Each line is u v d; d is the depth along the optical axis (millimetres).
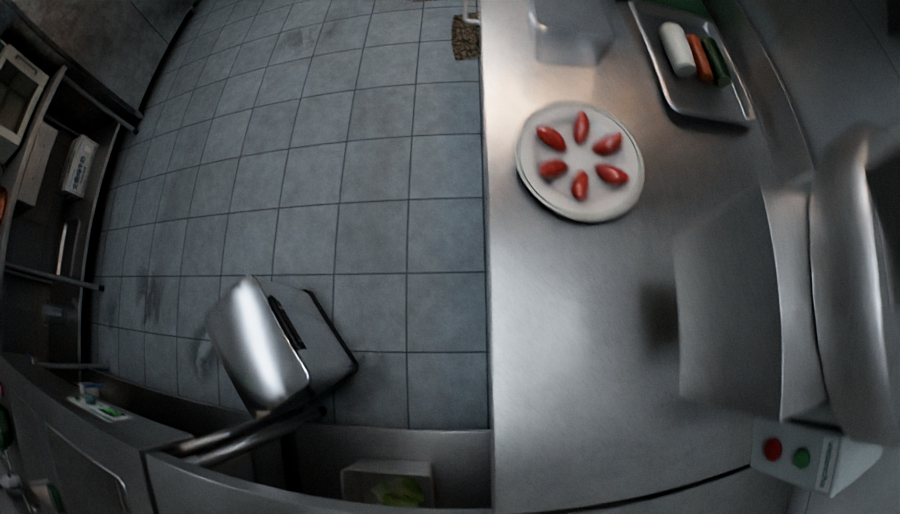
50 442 379
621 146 489
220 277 1331
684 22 572
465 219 1371
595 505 419
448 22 1583
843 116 313
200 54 1621
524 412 435
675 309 458
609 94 526
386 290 1320
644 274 468
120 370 1232
